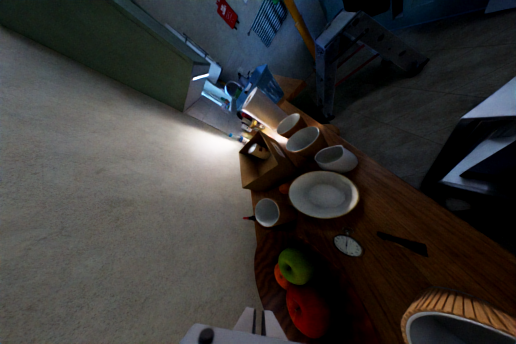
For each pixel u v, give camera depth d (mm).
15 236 177
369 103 1060
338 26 760
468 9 765
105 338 168
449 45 786
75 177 255
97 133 339
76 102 361
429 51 859
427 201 169
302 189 315
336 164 226
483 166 431
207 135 693
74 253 196
